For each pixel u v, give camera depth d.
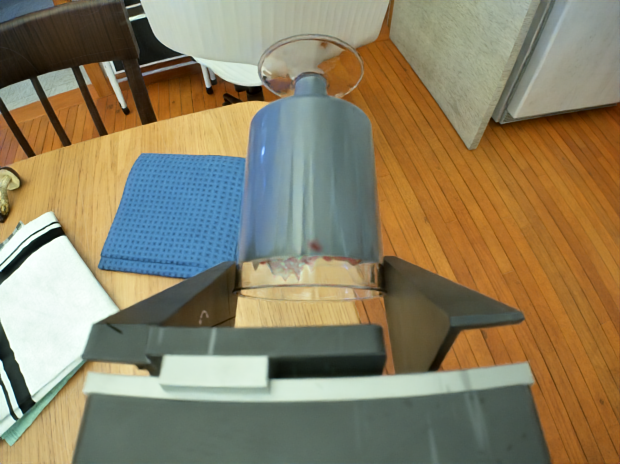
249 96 1.136
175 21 0.719
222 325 0.147
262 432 0.070
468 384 0.074
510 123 1.500
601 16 0.991
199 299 0.119
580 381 0.951
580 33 1.040
